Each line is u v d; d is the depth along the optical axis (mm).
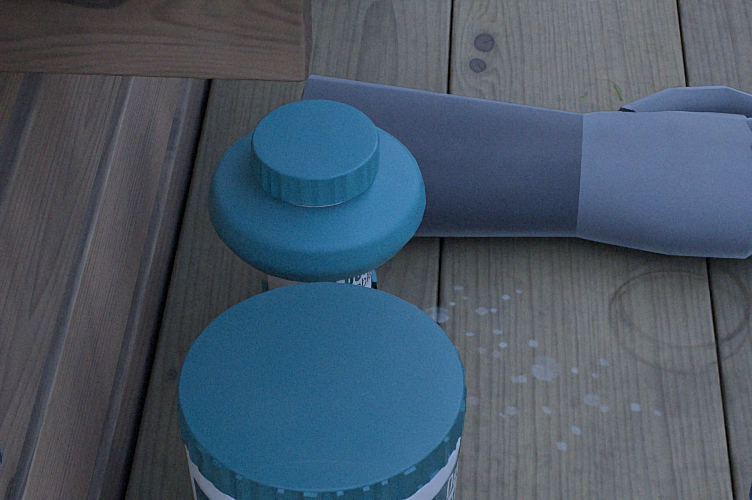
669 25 1119
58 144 689
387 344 740
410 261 959
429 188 951
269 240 818
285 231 820
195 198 998
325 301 759
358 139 832
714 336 920
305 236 817
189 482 846
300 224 822
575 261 959
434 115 994
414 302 936
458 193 950
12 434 633
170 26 560
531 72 1083
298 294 762
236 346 740
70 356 729
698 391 889
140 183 875
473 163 962
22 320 642
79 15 559
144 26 561
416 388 722
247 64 568
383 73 1083
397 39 1108
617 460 856
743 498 839
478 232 958
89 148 747
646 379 895
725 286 945
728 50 1100
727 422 877
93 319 773
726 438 875
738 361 904
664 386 892
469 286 945
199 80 1057
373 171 834
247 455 696
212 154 1026
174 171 977
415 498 709
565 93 1068
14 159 629
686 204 940
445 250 966
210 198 847
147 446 863
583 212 946
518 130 983
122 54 569
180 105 1010
